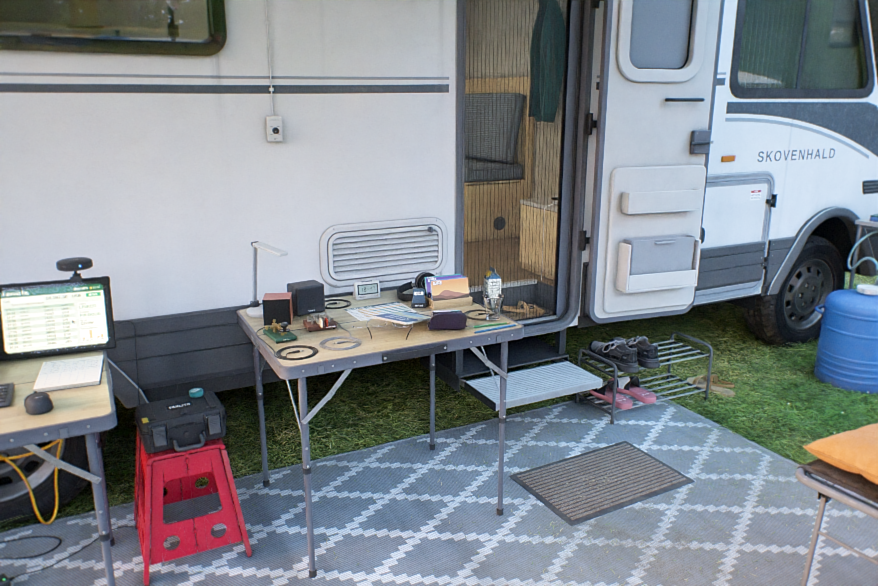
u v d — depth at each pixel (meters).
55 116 2.110
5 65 2.024
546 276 3.488
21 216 2.131
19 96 2.057
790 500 2.554
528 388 2.959
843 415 3.214
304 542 2.306
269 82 2.369
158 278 2.355
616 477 2.698
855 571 2.173
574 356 3.939
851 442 1.920
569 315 3.212
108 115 2.173
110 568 1.755
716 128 3.356
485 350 3.337
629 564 2.201
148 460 2.043
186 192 2.331
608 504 2.517
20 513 2.371
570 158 3.056
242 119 2.357
